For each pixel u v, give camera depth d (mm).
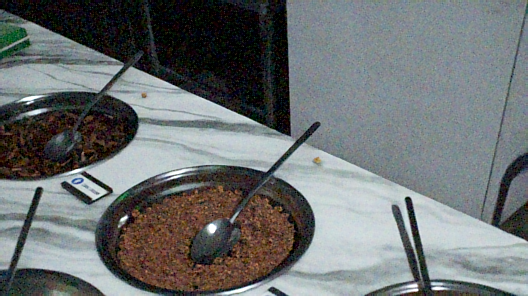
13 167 693
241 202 598
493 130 1412
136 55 809
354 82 1618
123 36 2329
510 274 514
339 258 537
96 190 618
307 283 516
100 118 762
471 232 555
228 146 676
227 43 2625
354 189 609
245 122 712
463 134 1472
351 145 1743
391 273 521
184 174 640
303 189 613
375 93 1589
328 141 1798
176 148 678
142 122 722
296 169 639
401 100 1545
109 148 720
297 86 1768
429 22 1382
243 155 662
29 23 959
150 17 2213
